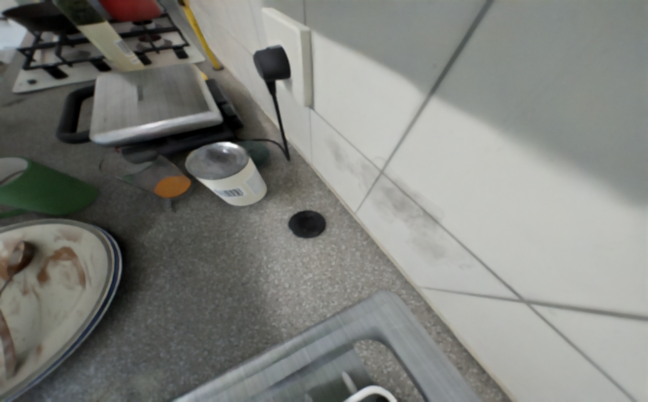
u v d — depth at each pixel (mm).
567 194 79
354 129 187
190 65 425
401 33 101
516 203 97
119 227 306
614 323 89
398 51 108
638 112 56
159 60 623
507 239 112
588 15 55
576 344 110
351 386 205
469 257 146
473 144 100
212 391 199
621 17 51
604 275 83
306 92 214
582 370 116
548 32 62
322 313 241
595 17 54
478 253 136
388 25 105
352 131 192
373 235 294
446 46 87
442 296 214
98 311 221
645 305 77
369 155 189
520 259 112
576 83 63
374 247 288
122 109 331
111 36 445
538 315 121
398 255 257
